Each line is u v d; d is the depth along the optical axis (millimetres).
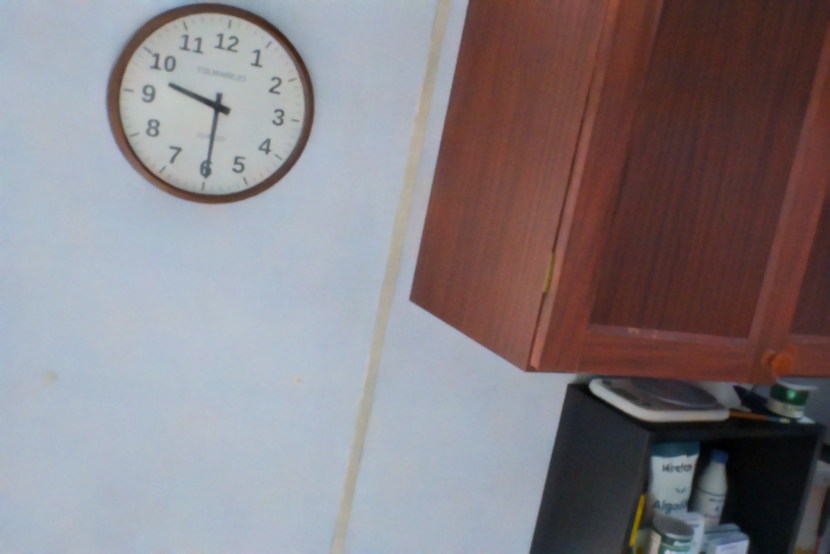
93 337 1058
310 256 1181
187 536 1180
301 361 1209
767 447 1616
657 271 1039
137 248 1061
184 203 1078
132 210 1048
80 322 1046
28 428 1043
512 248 1059
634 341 1037
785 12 1036
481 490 1430
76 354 1052
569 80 996
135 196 1046
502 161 1098
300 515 1264
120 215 1042
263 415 1198
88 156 1010
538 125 1039
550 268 989
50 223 1005
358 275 1225
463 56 1210
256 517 1227
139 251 1063
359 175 1191
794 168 1090
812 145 1086
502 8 1136
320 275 1195
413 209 1247
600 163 965
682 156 1019
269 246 1148
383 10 1156
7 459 1038
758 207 1082
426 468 1362
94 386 1071
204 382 1143
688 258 1054
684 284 1060
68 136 994
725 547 1555
